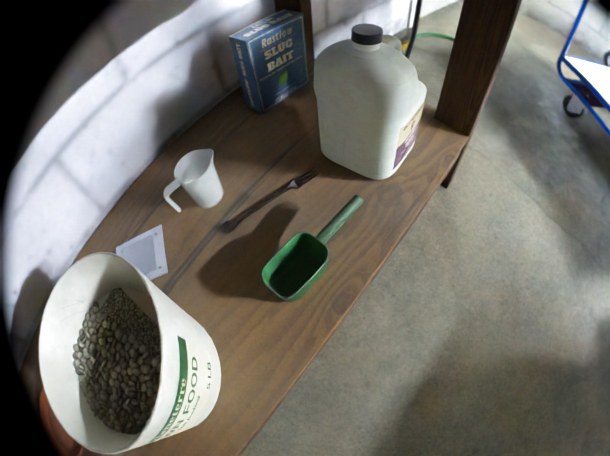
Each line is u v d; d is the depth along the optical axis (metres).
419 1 0.737
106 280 0.327
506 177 0.835
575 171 0.869
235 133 0.617
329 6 0.738
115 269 0.314
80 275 0.297
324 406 0.602
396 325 0.671
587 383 0.605
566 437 0.554
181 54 0.487
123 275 0.323
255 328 0.464
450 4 1.378
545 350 0.645
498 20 0.363
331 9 0.755
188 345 0.326
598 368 0.619
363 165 0.536
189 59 0.514
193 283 0.488
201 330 0.422
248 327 0.464
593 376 0.611
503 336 0.661
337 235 0.526
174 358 0.277
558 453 0.539
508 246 0.749
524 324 0.671
